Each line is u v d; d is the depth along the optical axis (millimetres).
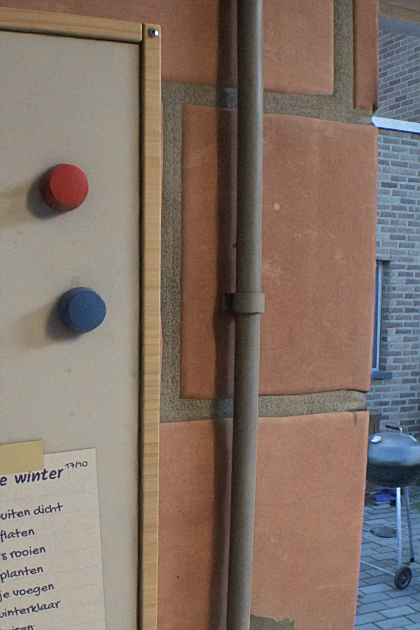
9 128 407
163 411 476
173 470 482
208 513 495
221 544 502
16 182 413
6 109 405
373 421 6137
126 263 441
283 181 478
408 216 6435
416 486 6861
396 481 4469
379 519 5862
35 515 444
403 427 6748
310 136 480
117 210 435
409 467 4412
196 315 472
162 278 463
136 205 438
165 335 469
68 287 432
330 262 498
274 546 517
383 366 6611
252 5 432
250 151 446
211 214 465
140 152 435
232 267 475
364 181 497
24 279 423
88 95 419
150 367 452
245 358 466
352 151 492
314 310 499
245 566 487
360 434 526
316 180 486
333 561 536
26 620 452
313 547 528
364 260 506
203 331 475
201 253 467
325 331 505
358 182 496
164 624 498
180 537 491
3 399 429
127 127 429
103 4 423
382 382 6594
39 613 454
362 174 496
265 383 495
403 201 6393
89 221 430
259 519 509
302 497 518
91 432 450
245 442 474
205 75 450
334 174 489
